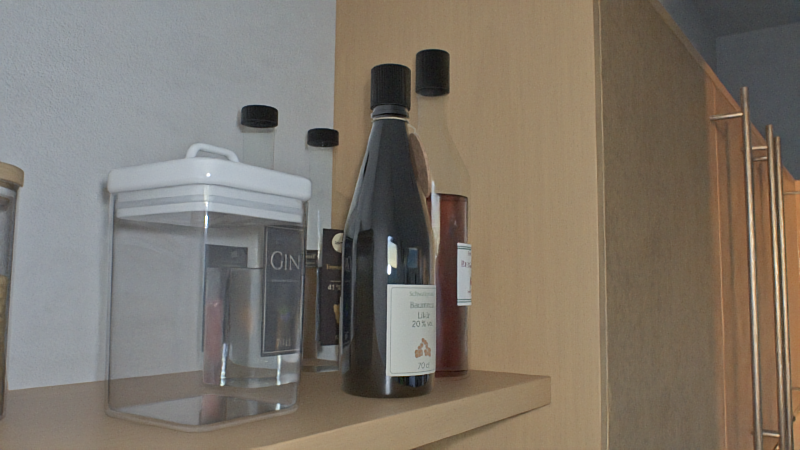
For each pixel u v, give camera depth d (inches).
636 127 30.79
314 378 25.05
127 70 25.11
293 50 32.44
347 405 19.36
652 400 30.75
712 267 43.15
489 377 25.89
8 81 21.56
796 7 109.40
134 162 25.17
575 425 25.69
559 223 26.82
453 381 24.67
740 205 53.34
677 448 34.00
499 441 27.50
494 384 23.99
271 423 16.64
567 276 26.43
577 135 26.70
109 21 24.60
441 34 31.02
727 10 111.25
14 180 16.42
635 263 29.60
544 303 26.89
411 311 20.83
